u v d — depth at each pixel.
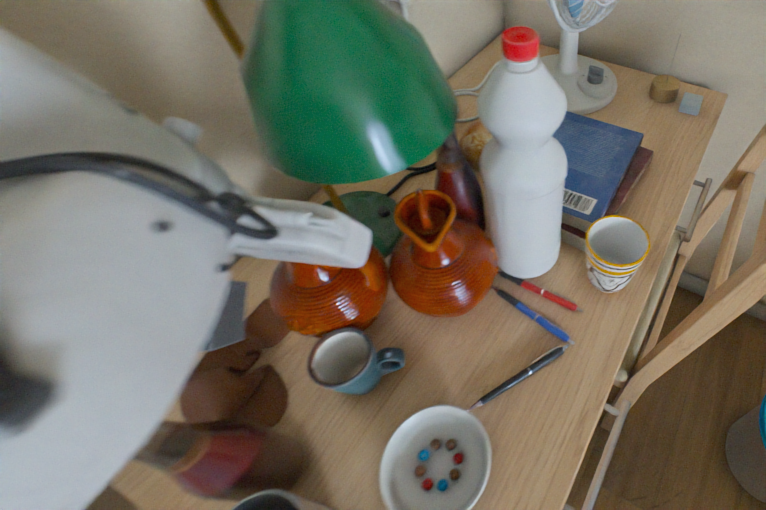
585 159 0.622
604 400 0.457
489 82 0.349
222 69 0.465
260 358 0.482
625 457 1.082
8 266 0.104
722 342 1.279
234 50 0.370
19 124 0.159
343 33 0.269
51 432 0.103
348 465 0.415
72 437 0.108
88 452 0.112
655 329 0.863
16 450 0.097
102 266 0.124
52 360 0.105
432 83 0.323
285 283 0.423
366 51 0.277
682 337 0.562
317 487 0.404
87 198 0.130
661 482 1.048
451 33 0.804
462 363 0.481
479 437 0.415
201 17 0.429
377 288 0.449
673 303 1.360
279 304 0.421
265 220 0.234
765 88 0.805
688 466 1.070
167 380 0.138
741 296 0.441
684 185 0.661
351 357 0.463
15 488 0.097
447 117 0.343
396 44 0.293
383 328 0.507
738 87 0.827
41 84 0.165
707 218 0.861
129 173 0.144
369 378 0.425
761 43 0.751
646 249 0.475
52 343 0.106
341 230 0.293
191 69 0.438
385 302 0.528
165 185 0.151
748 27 0.741
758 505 1.019
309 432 0.434
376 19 0.285
